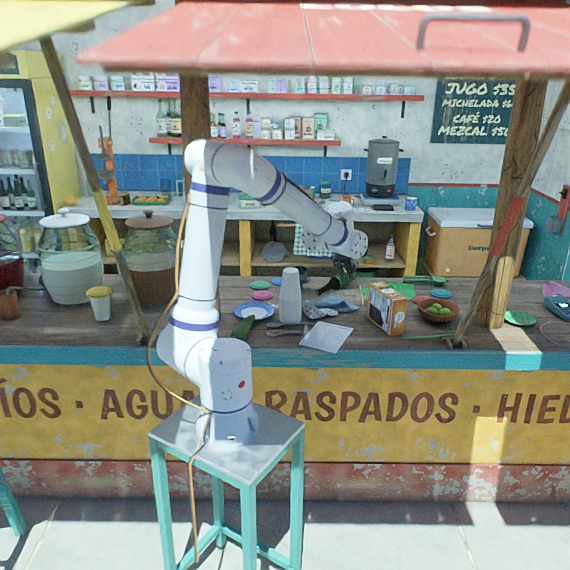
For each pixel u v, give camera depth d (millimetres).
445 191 4299
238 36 793
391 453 2295
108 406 2189
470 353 1878
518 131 1769
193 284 1578
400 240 4168
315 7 1188
